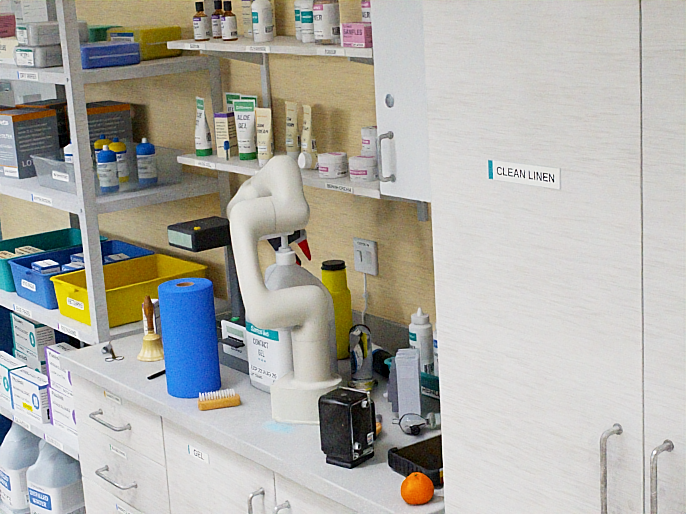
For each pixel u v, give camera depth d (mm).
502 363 2068
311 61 3265
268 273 2956
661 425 1825
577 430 1961
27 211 4876
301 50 2899
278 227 2719
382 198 2927
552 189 1910
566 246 1908
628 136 1776
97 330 3428
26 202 4867
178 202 3942
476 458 2164
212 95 3545
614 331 1864
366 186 2825
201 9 3285
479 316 2092
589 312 1896
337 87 3199
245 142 3275
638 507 1890
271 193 2792
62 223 4644
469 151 2038
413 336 2887
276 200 2720
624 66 1759
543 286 1962
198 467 2878
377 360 2977
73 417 3784
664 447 1808
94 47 3384
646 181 1766
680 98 1695
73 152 3343
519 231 1982
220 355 3209
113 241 4120
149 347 3220
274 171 2738
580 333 1918
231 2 3506
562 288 1931
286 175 2733
